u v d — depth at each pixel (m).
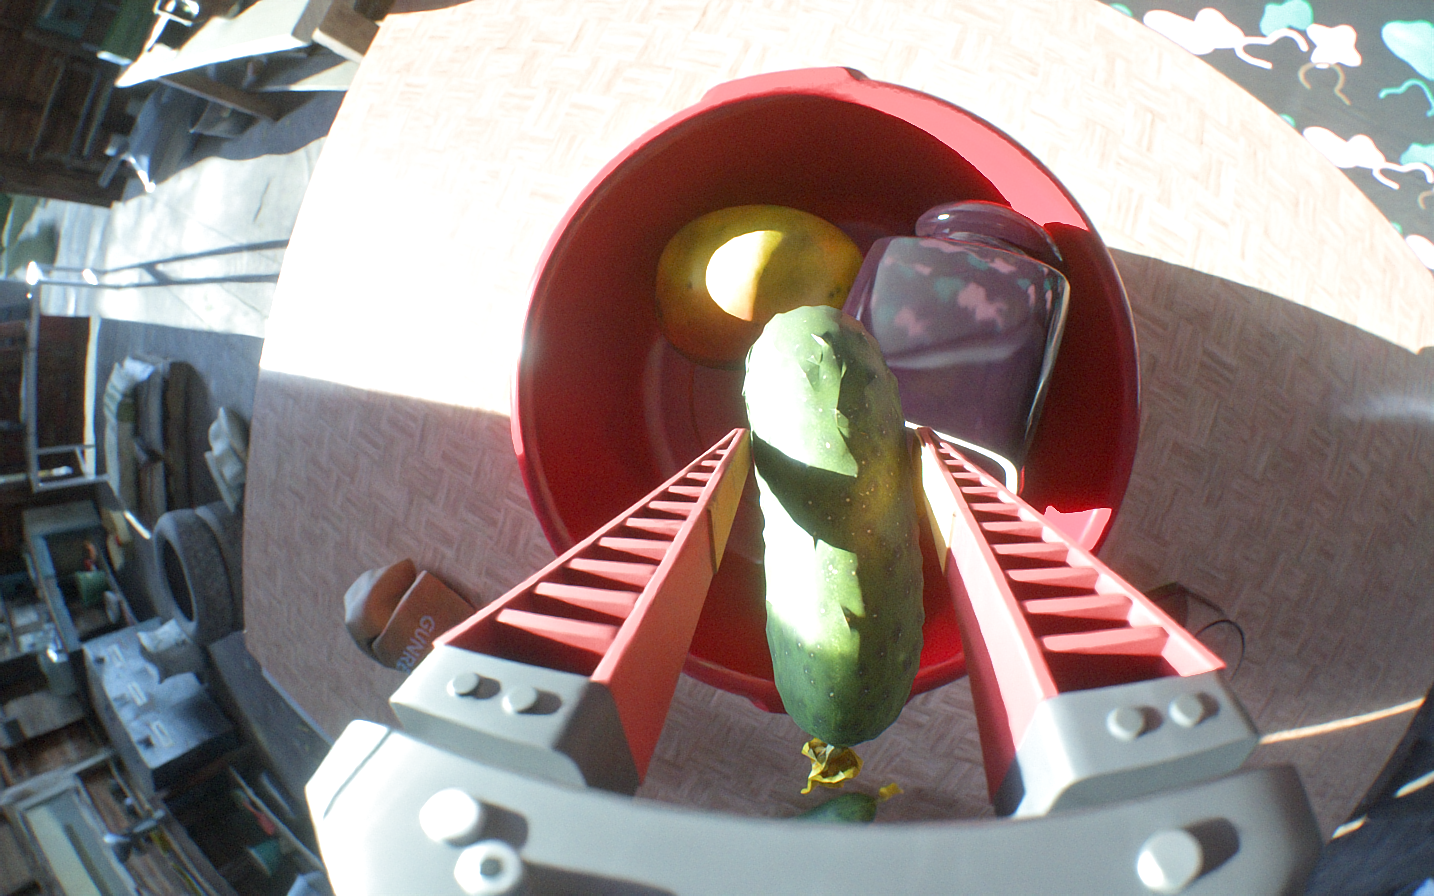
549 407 0.336
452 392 0.495
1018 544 0.081
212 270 1.671
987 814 0.391
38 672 1.273
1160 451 0.344
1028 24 0.342
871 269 0.257
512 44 0.462
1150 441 0.346
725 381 0.426
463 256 0.485
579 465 0.357
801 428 0.142
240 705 1.898
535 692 0.057
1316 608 0.288
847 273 0.300
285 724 1.757
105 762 1.311
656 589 0.080
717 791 0.456
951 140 0.262
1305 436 0.295
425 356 0.502
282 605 0.612
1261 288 0.304
